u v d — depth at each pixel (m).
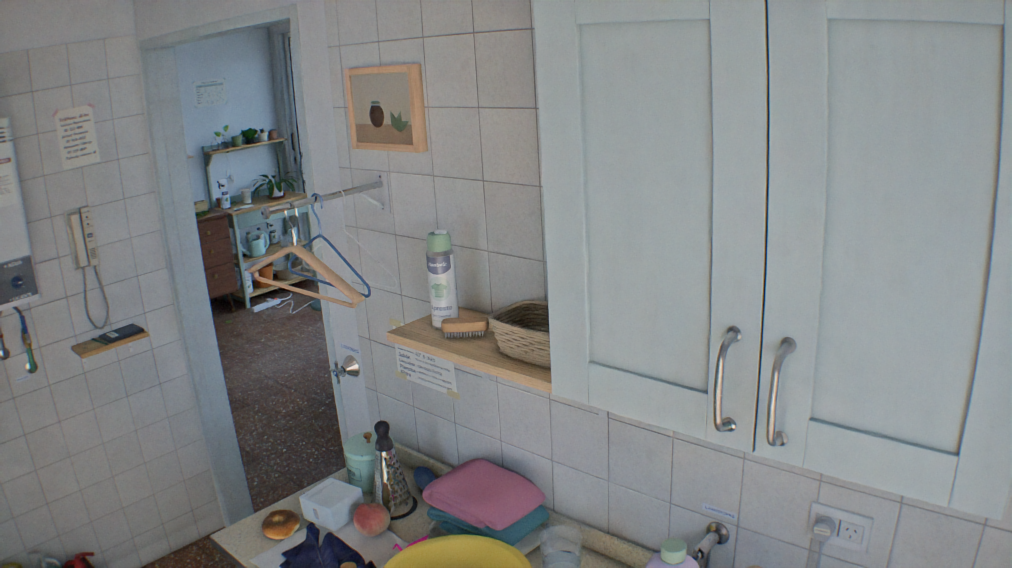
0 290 2.146
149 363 2.830
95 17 2.442
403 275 1.837
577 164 1.036
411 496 1.804
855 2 0.731
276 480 3.563
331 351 2.138
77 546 2.647
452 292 1.578
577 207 1.055
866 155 0.777
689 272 0.970
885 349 0.814
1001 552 1.020
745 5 0.816
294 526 1.702
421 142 1.649
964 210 0.716
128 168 2.652
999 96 0.660
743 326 0.927
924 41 0.699
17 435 2.431
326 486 1.789
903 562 1.146
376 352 1.997
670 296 0.999
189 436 3.006
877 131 0.761
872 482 0.852
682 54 0.896
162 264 2.821
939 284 0.754
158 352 2.855
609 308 1.073
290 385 4.624
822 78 0.780
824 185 0.812
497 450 1.772
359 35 1.726
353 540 1.677
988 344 0.721
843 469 0.876
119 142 2.607
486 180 1.575
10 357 2.387
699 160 0.920
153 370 2.847
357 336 2.038
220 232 5.785
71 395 2.588
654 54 0.921
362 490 1.870
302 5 1.845
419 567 1.474
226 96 6.074
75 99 2.446
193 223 2.819
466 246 1.664
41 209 2.414
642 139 0.966
